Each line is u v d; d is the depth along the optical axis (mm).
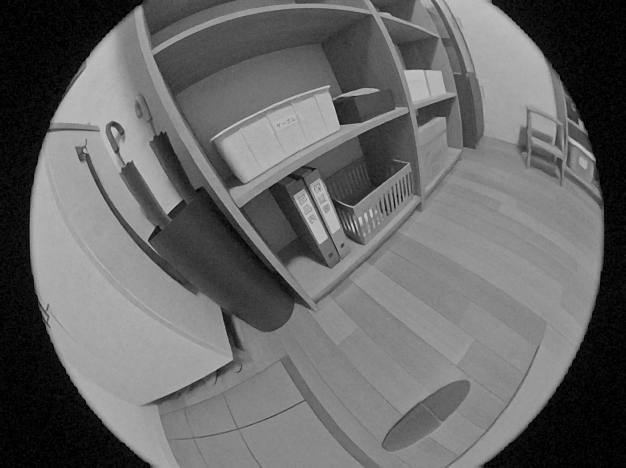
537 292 222
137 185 290
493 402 116
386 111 426
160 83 138
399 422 215
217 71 346
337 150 700
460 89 657
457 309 374
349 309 528
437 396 225
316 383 381
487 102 727
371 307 504
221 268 376
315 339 490
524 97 353
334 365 409
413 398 259
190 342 290
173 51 127
